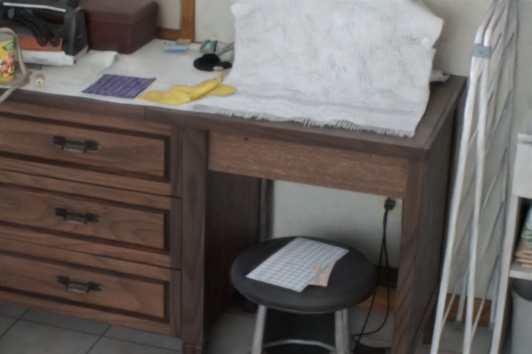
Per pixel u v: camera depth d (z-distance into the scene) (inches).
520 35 127.76
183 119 114.06
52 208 122.76
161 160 117.24
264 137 112.31
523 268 122.19
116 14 127.85
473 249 112.48
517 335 125.81
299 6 118.94
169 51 130.64
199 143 115.33
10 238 125.82
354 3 117.67
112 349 133.27
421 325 125.02
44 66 124.58
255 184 134.15
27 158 121.84
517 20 127.30
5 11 125.65
